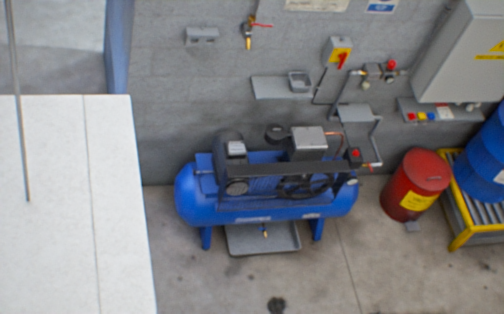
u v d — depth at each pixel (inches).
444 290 162.04
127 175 25.41
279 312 148.97
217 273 150.89
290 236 160.56
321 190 142.94
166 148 147.83
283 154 143.96
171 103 134.98
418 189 158.34
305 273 155.98
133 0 113.29
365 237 165.37
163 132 142.65
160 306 143.56
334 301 153.66
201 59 125.78
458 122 163.14
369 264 161.30
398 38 132.05
